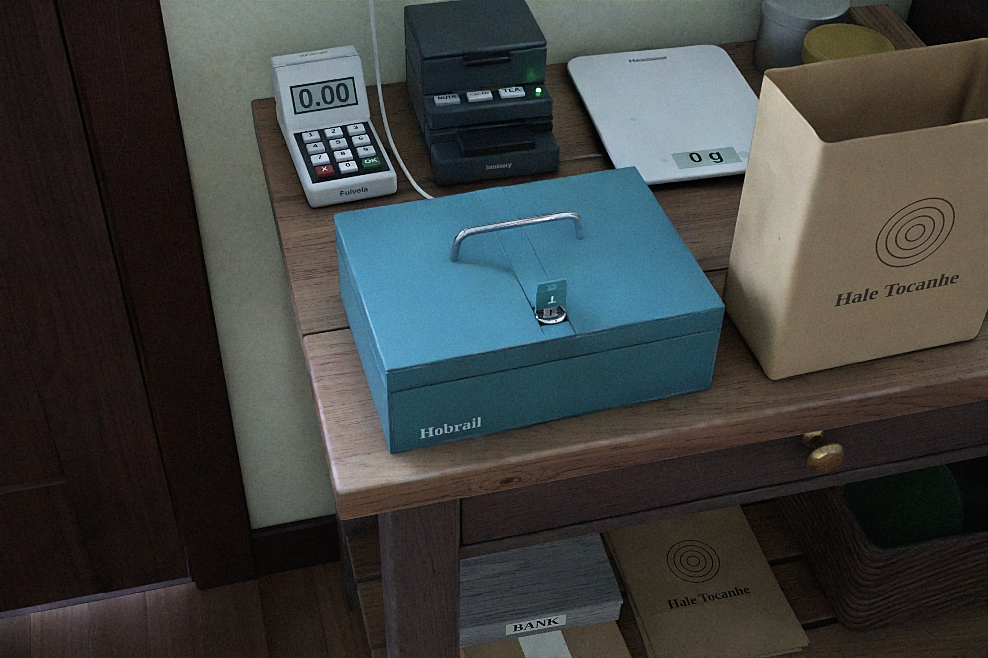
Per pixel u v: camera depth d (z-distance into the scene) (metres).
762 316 0.971
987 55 0.946
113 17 1.166
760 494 1.106
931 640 1.508
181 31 1.209
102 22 1.166
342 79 1.176
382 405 0.910
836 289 0.930
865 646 1.500
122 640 1.680
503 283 0.929
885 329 0.978
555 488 1.027
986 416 1.115
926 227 0.915
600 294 0.922
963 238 0.935
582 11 1.308
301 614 1.716
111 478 1.582
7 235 1.311
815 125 0.946
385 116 1.199
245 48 1.238
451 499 0.929
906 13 1.416
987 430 1.130
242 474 1.634
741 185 1.169
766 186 0.925
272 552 1.729
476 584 1.456
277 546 1.723
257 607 1.723
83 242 1.341
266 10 1.217
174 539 1.686
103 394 1.487
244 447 1.603
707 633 1.502
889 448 1.109
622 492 1.053
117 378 1.477
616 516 1.076
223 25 1.216
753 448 1.059
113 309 1.409
